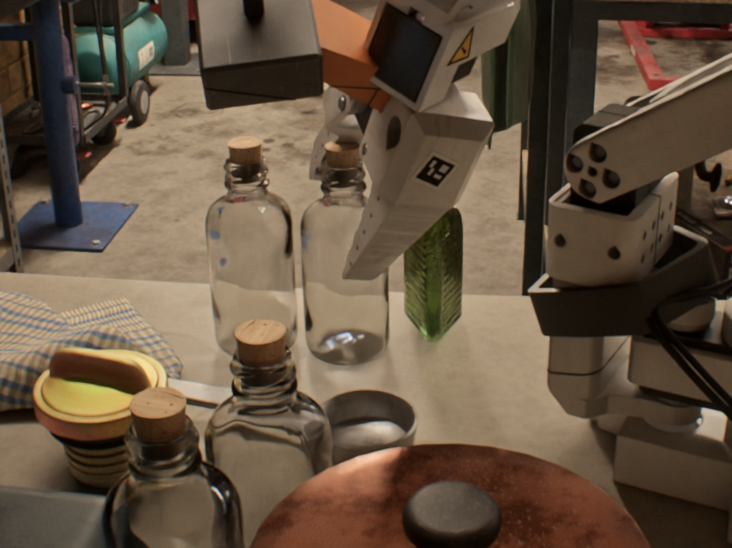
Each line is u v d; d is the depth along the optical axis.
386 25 0.375
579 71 1.559
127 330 0.494
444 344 0.493
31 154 3.304
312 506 0.249
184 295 0.539
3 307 0.505
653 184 0.381
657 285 0.358
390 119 0.396
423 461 0.267
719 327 0.377
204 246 2.668
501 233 2.739
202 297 0.537
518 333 0.502
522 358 0.481
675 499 0.382
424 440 0.421
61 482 0.391
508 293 2.426
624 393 0.393
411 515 0.224
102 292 0.541
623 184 0.352
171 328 0.507
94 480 0.387
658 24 4.690
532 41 1.800
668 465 0.379
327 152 0.455
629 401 0.391
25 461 0.402
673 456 0.377
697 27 4.868
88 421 0.367
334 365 0.476
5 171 2.380
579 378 0.388
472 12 0.376
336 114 0.435
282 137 3.451
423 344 0.494
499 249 2.649
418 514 0.223
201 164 3.219
